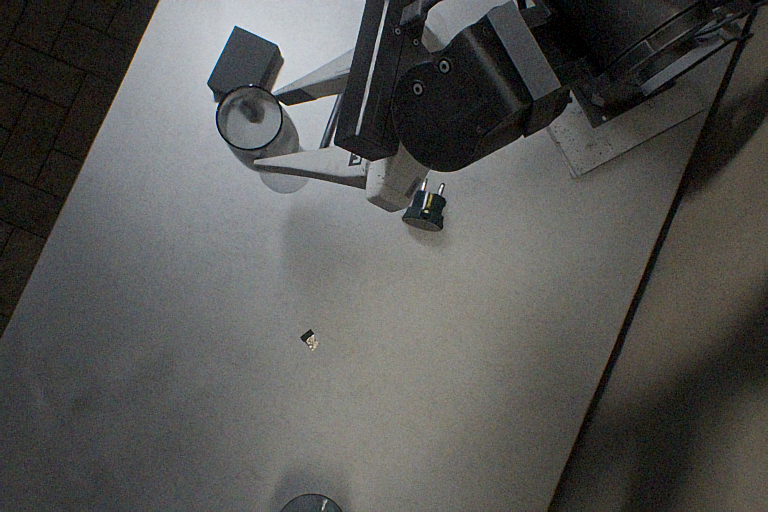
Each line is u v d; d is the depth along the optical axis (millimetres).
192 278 756
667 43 331
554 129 756
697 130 771
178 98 768
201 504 740
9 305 1645
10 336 750
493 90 331
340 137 402
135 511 739
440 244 760
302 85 558
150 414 746
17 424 744
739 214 630
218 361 750
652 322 717
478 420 748
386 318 755
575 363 753
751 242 587
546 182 766
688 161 769
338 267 758
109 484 741
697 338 609
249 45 747
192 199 761
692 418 560
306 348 752
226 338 752
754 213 603
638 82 640
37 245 1655
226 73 744
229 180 763
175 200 761
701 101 774
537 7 372
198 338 751
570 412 750
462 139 353
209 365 750
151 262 756
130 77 769
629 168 768
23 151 1669
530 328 755
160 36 773
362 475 743
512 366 752
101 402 746
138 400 746
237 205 761
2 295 1646
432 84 353
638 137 756
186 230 759
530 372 752
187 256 757
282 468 743
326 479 743
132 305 753
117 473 741
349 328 754
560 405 750
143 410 746
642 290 780
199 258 757
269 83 770
